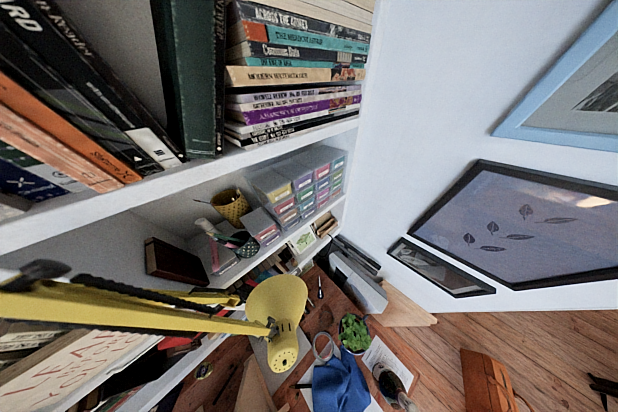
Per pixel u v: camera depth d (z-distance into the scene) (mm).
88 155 117
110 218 238
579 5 147
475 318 1219
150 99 242
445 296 558
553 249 258
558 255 259
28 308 80
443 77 238
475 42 199
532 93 181
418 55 242
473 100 230
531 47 175
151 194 150
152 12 170
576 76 162
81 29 178
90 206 125
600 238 216
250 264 356
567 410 875
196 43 121
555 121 186
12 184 111
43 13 88
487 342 1108
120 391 320
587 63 154
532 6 162
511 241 295
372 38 249
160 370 402
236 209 377
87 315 96
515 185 244
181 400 563
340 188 526
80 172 116
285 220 387
